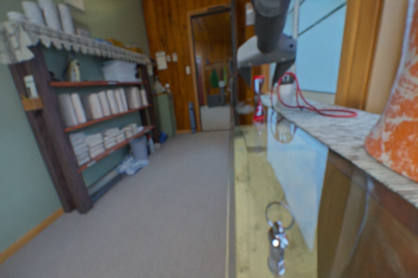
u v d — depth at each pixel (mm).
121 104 1916
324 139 313
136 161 2104
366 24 471
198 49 6803
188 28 2819
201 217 1175
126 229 1144
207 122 4152
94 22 1794
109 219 1256
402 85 197
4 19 1026
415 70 180
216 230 1055
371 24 456
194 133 3260
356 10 507
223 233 1027
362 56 494
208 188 1498
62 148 1171
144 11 2868
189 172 1823
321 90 959
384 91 480
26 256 1000
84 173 1611
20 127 1106
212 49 6713
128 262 912
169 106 3049
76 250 1016
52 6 1224
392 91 219
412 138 177
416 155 169
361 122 381
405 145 182
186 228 1097
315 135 339
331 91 862
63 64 1434
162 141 2936
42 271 899
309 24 1065
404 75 197
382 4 425
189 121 3346
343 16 738
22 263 954
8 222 1015
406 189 162
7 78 1041
